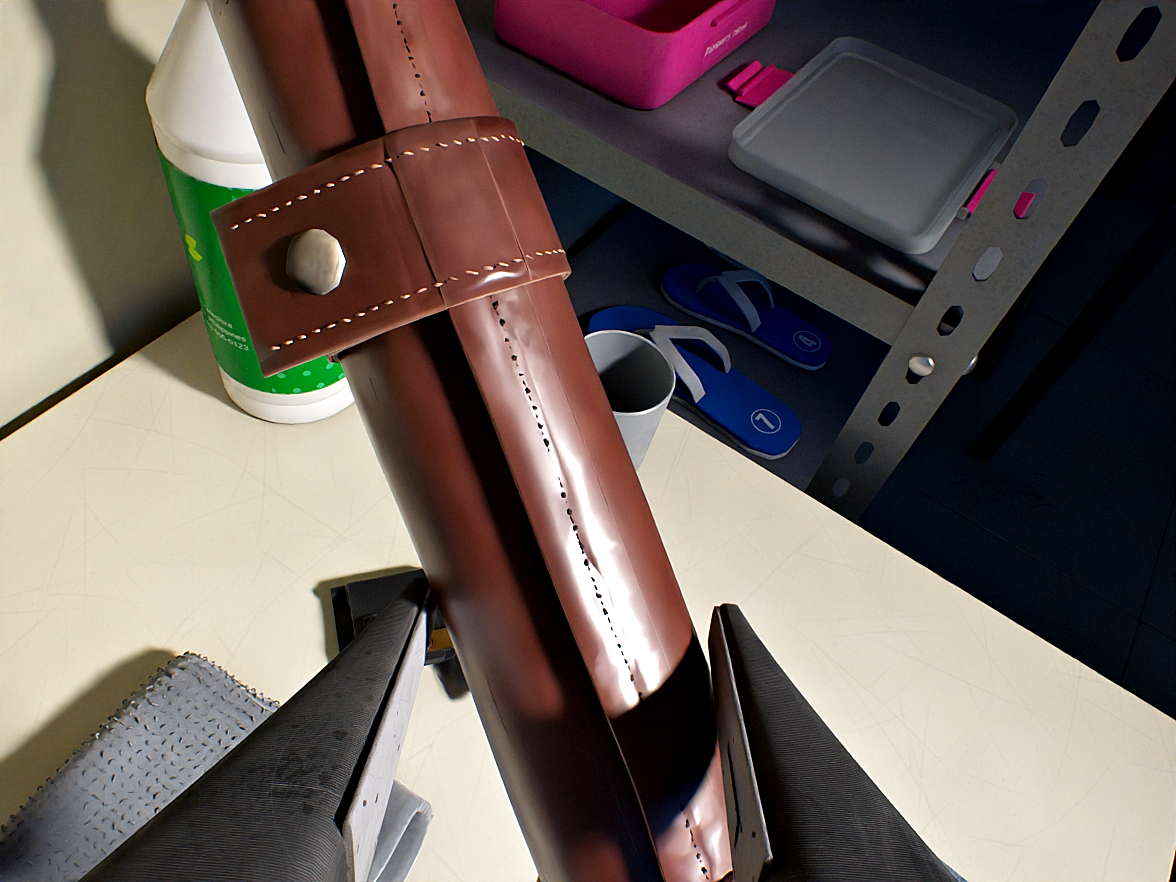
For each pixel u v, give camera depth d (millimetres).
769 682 147
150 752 366
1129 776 450
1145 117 349
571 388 153
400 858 363
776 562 497
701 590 479
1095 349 1790
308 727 128
